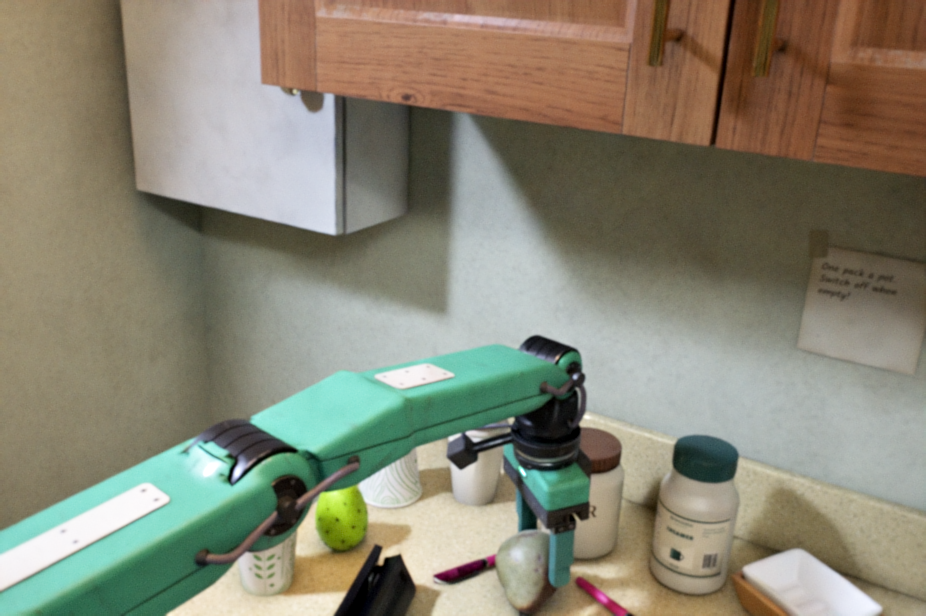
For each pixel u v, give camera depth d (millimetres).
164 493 573
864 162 628
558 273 1150
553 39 720
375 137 1144
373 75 819
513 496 1165
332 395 681
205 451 600
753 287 1024
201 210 1457
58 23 1185
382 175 1174
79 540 531
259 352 1480
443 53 775
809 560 986
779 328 1022
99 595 511
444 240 1227
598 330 1143
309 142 1102
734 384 1069
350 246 1316
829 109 630
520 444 886
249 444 604
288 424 648
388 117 1158
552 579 927
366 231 1293
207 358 1552
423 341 1295
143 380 1443
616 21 698
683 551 977
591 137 1075
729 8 647
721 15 649
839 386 1005
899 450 991
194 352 1523
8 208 1184
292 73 867
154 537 535
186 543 548
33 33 1159
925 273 925
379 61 812
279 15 855
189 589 559
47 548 525
